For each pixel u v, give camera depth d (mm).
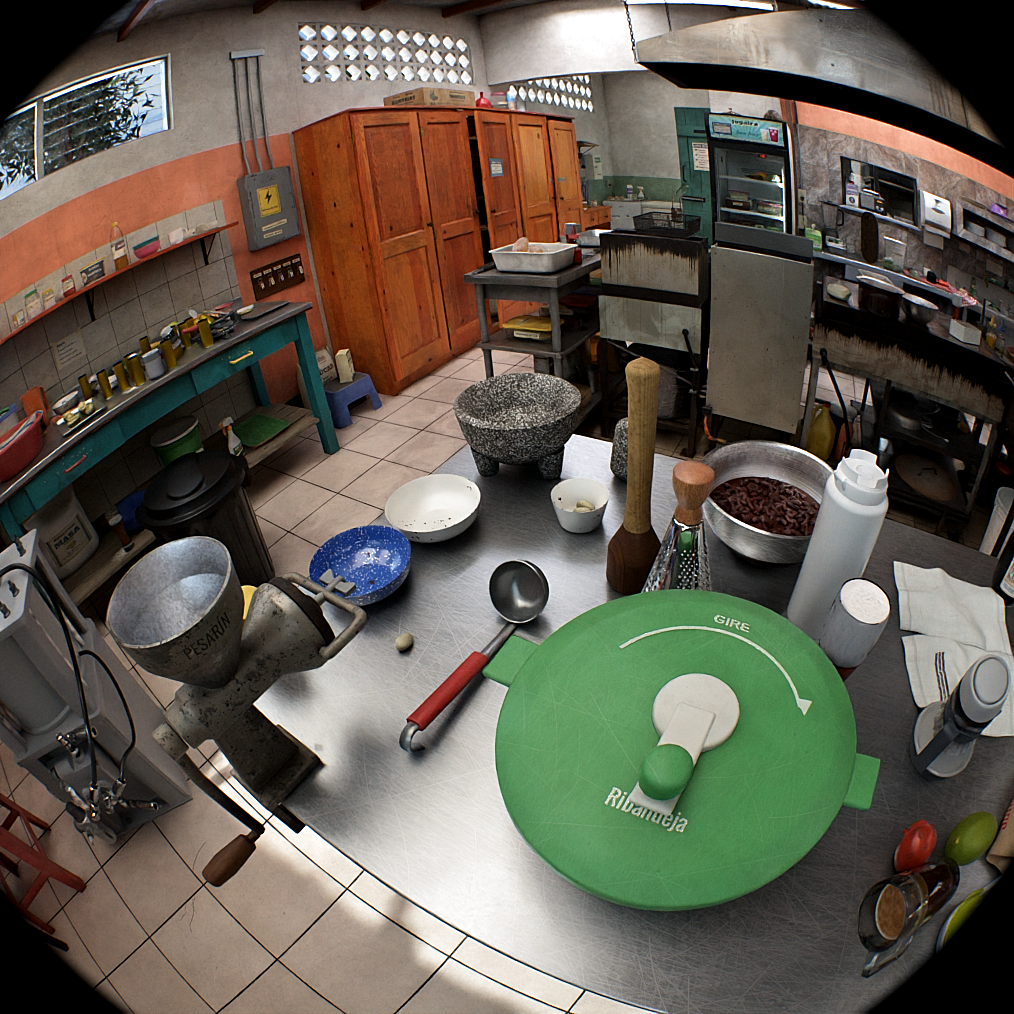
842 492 409
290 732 509
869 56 899
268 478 2759
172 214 2125
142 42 1270
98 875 932
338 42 2404
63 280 1587
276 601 420
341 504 2471
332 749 492
